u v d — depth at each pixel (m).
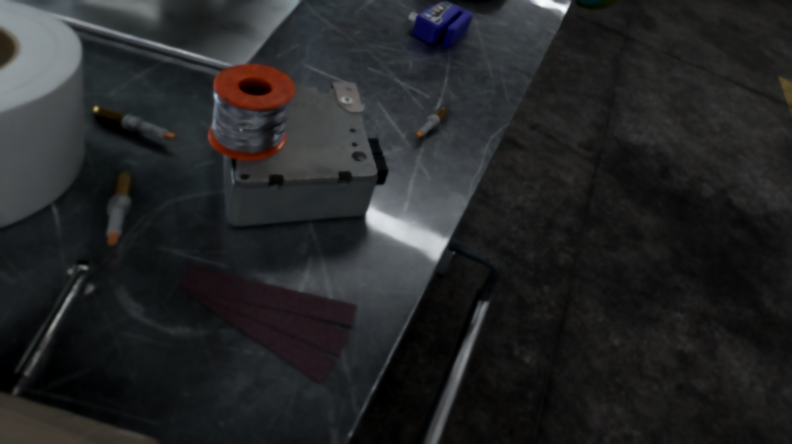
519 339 1.500
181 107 0.580
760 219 2.324
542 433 1.319
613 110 2.649
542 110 2.446
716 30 4.068
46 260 0.415
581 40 3.164
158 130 0.529
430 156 0.646
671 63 3.320
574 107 2.555
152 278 0.430
